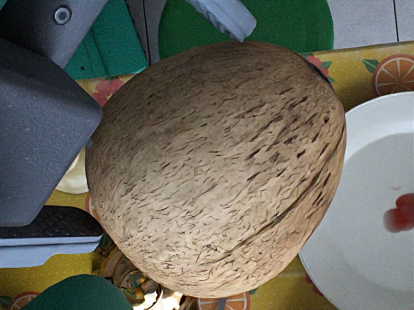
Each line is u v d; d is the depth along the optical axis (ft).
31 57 0.285
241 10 0.530
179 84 0.547
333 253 1.363
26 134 0.257
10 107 0.238
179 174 0.502
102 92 1.429
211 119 0.517
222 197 0.504
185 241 0.516
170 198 0.504
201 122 0.515
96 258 1.432
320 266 1.340
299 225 0.562
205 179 0.502
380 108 1.325
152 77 0.578
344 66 1.388
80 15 0.321
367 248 1.366
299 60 0.622
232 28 0.540
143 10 3.906
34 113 0.252
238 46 0.611
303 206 0.554
